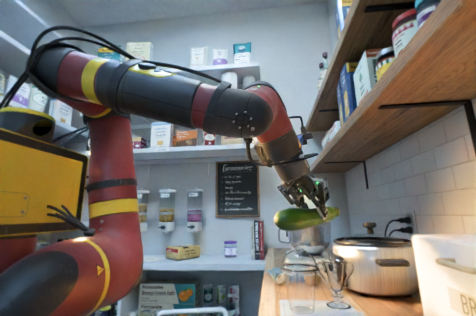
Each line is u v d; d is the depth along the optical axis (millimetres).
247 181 2049
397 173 1161
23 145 432
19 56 1647
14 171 415
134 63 463
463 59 533
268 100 463
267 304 715
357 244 779
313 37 2284
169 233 2037
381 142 1155
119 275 481
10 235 404
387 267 730
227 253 1799
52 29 409
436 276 524
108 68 452
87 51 2522
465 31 450
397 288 724
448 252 485
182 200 2085
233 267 1589
